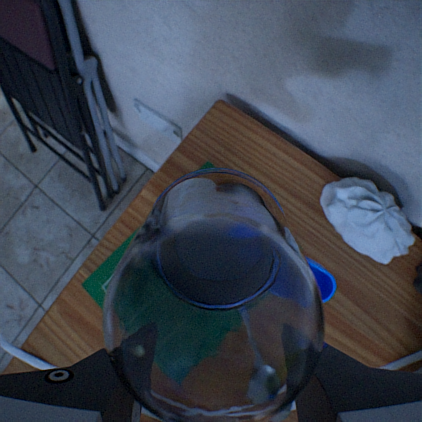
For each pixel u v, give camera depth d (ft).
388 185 1.380
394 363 1.258
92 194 3.991
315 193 1.454
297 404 0.323
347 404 0.222
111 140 3.108
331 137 1.388
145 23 1.532
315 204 1.441
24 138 4.196
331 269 1.368
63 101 2.318
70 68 2.182
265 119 1.619
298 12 0.946
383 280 1.354
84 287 1.336
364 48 0.900
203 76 1.642
